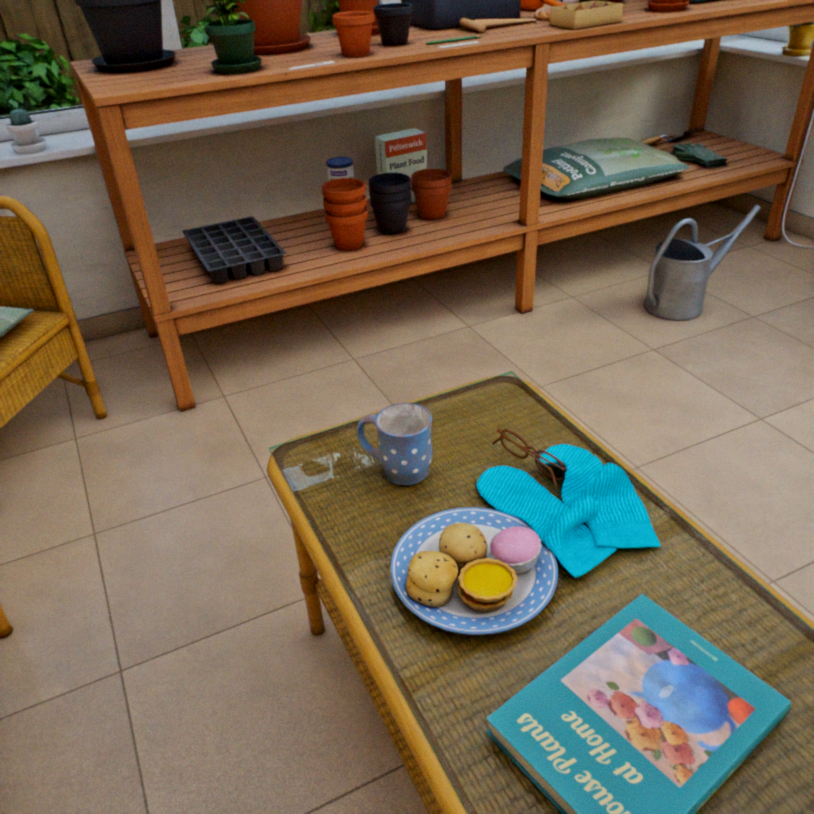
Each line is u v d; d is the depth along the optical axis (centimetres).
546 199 242.4
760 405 194.9
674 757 71.1
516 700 76.7
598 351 220.6
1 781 120.5
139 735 125.9
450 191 252.8
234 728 126.1
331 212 208.5
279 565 156.1
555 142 281.5
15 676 136.6
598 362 215.6
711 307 239.6
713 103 303.2
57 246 222.1
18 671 137.5
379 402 203.8
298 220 237.1
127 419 202.5
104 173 208.7
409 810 113.7
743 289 248.8
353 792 116.3
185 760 121.9
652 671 78.8
